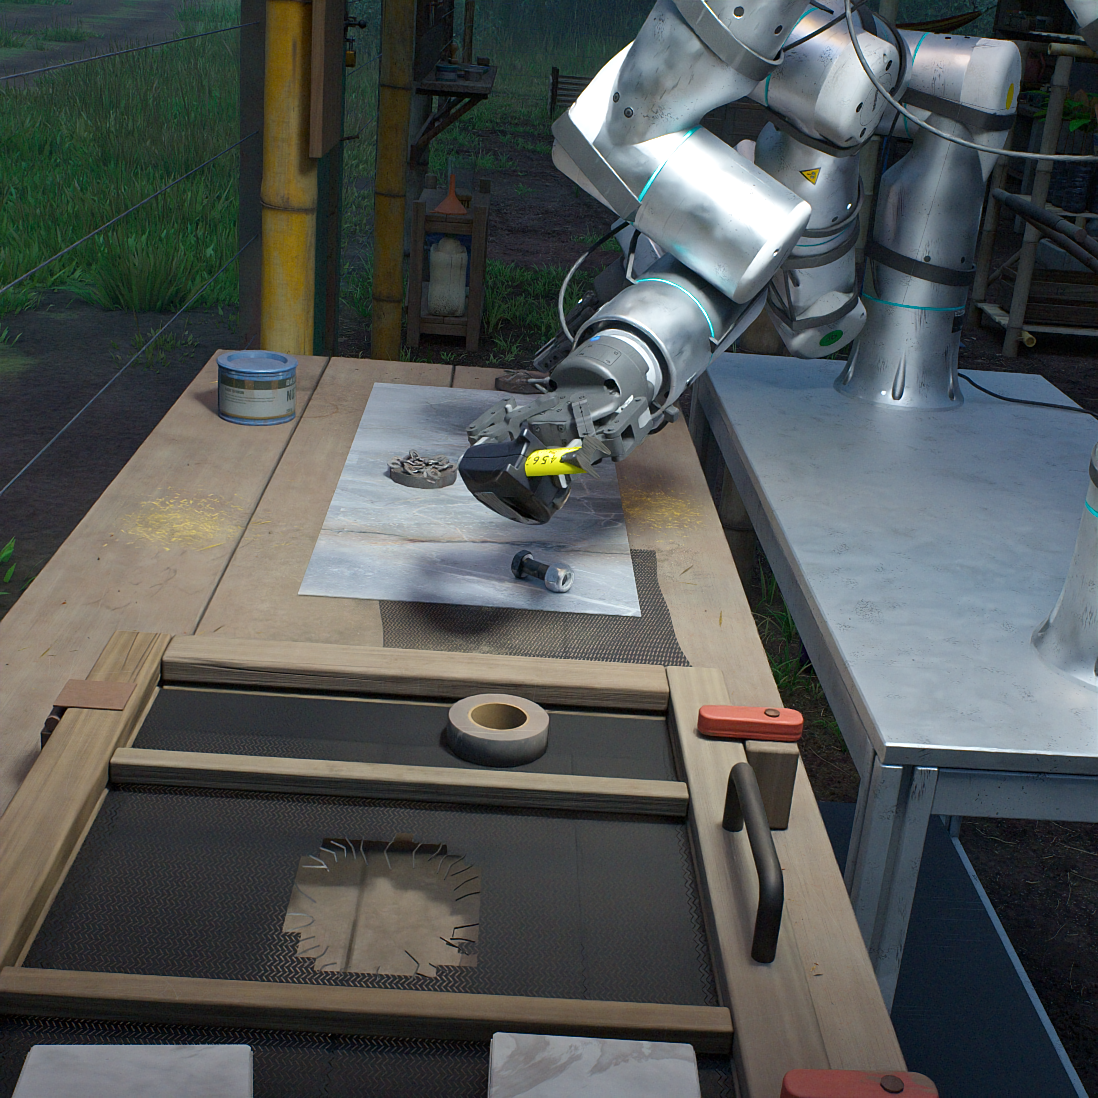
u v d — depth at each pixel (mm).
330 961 803
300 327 2655
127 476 1490
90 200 7433
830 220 1537
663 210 1235
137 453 1558
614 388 1189
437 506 1470
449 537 1395
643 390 1207
